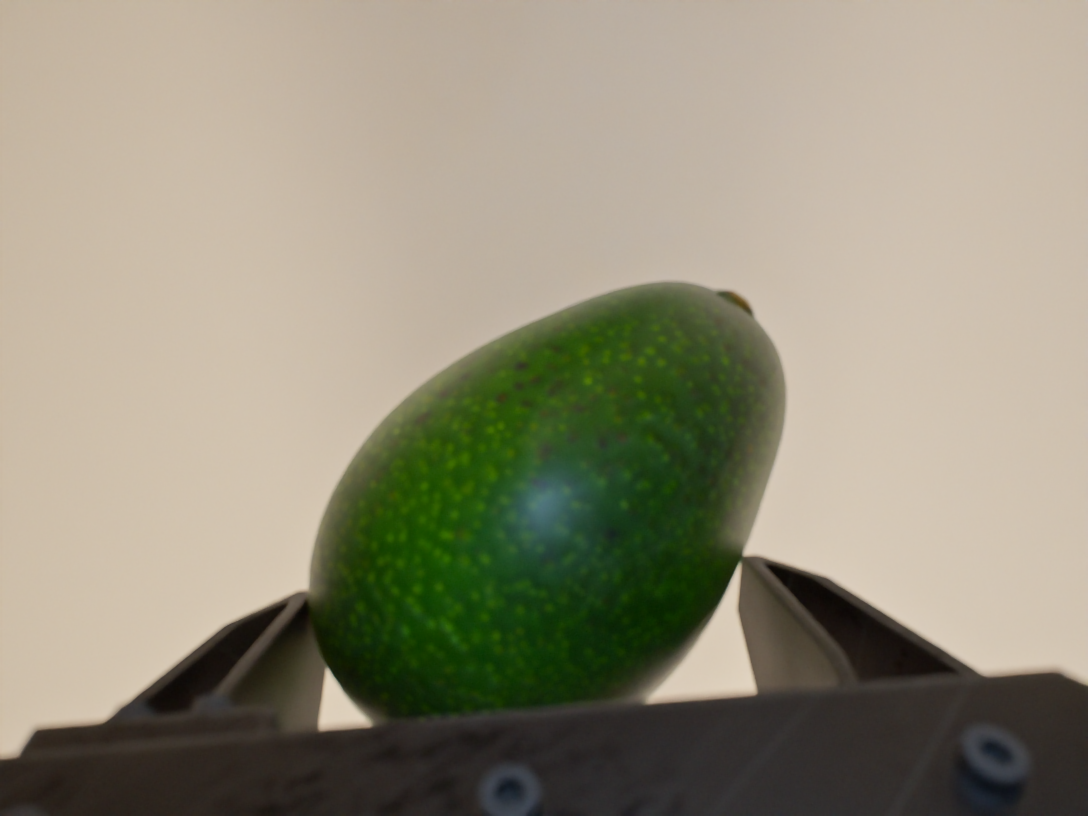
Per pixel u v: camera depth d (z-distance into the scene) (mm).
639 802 56
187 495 286
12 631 316
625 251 239
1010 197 225
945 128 219
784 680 112
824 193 228
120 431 278
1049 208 225
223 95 232
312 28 224
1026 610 274
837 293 239
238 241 249
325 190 240
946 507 262
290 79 229
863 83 217
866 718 61
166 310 259
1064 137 218
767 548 274
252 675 102
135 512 290
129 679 321
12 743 340
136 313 261
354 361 260
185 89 233
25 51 233
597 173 232
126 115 237
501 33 220
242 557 294
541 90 224
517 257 243
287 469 278
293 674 118
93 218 250
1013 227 228
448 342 255
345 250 247
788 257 236
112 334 264
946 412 250
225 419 273
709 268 239
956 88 215
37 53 232
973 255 231
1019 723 60
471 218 240
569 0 215
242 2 223
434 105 228
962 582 272
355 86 228
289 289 253
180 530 291
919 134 220
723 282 240
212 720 68
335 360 261
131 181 244
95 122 239
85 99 236
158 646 313
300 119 233
